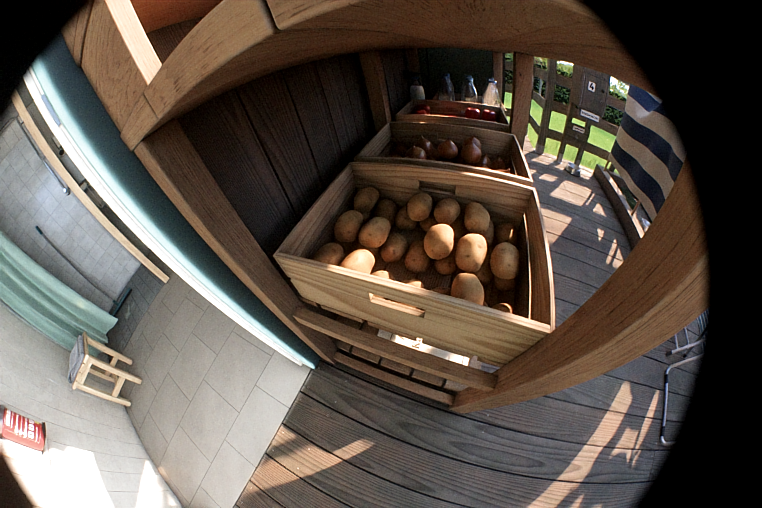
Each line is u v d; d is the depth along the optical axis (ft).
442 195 1.557
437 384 2.078
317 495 1.856
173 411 2.861
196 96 0.422
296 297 1.693
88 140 0.416
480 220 1.268
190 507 1.827
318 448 2.207
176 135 0.634
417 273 1.544
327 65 1.494
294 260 1.225
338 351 2.744
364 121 2.359
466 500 1.412
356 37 0.406
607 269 2.080
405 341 2.035
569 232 2.733
